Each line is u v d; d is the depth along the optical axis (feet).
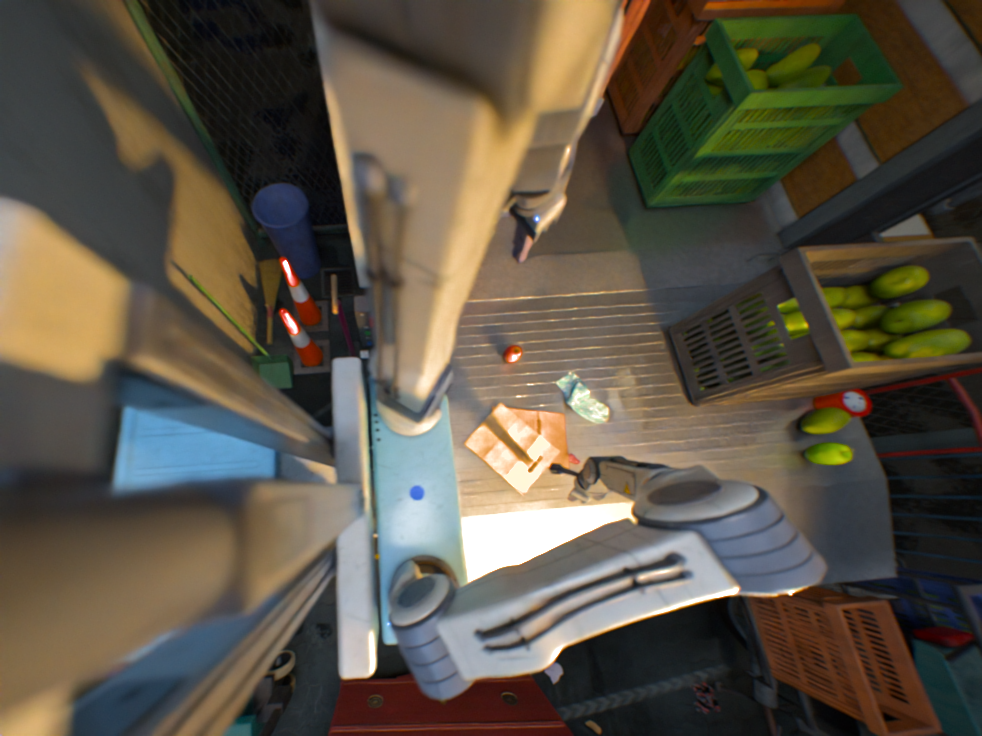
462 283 0.479
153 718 0.322
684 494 0.734
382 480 1.431
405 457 1.458
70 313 0.261
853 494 2.596
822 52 2.640
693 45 2.771
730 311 2.346
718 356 2.456
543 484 2.543
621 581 0.678
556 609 0.738
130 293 0.322
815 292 1.862
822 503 2.585
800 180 3.020
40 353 0.236
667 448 2.632
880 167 2.496
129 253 2.884
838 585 3.424
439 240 0.322
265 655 0.537
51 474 0.226
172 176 3.610
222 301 4.520
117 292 0.309
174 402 0.438
